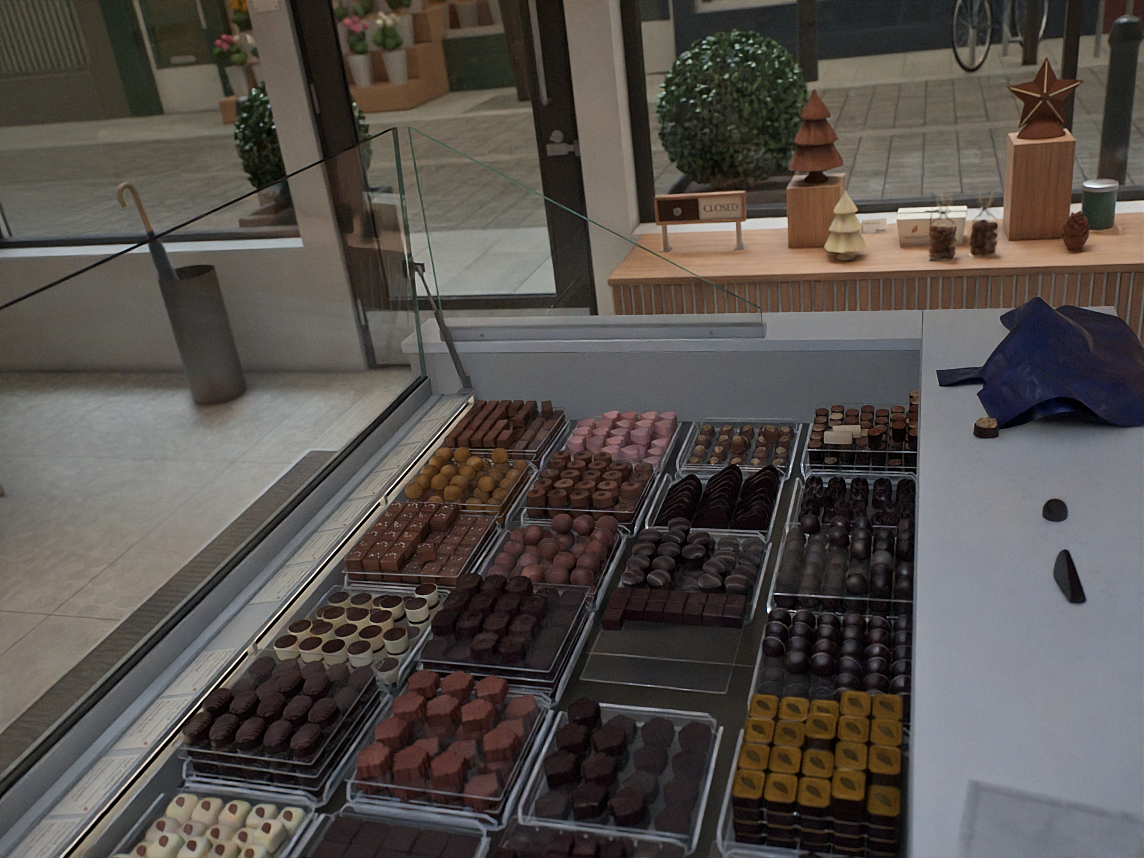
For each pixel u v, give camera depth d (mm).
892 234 3416
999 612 1026
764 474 1556
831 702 1063
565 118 3713
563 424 1841
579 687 1228
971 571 1091
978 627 1009
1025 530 1147
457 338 1898
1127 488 1199
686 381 1803
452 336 1899
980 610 1032
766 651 1193
